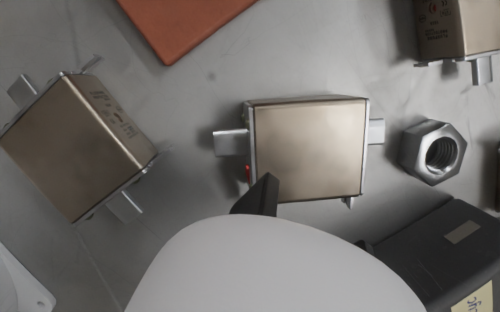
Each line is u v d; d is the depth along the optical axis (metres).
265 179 0.076
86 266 0.156
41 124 0.101
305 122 0.109
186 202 0.148
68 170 0.107
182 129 0.136
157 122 0.134
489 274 0.110
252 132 0.109
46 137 0.102
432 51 0.121
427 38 0.121
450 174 0.137
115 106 0.122
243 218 0.050
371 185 0.153
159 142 0.137
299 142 0.112
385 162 0.149
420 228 0.153
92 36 0.120
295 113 0.108
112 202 0.126
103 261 0.156
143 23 0.112
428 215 0.158
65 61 0.122
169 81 0.129
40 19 0.115
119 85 0.127
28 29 0.116
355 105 0.109
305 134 0.111
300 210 0.154
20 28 0.115
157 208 0.148
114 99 0.126
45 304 0.156
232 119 0.136
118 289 0.162
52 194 0.110
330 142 0.113
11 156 0.103
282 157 0.113
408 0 0.124
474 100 0.142
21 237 0.147
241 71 0.130
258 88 0.133
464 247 0.127
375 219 0.160
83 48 0.121
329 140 0.112
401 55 0.132
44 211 0.144
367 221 0.160
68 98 0.099
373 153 0.147
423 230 0.151
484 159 0.154
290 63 0.130
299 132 0.110
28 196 0.140
